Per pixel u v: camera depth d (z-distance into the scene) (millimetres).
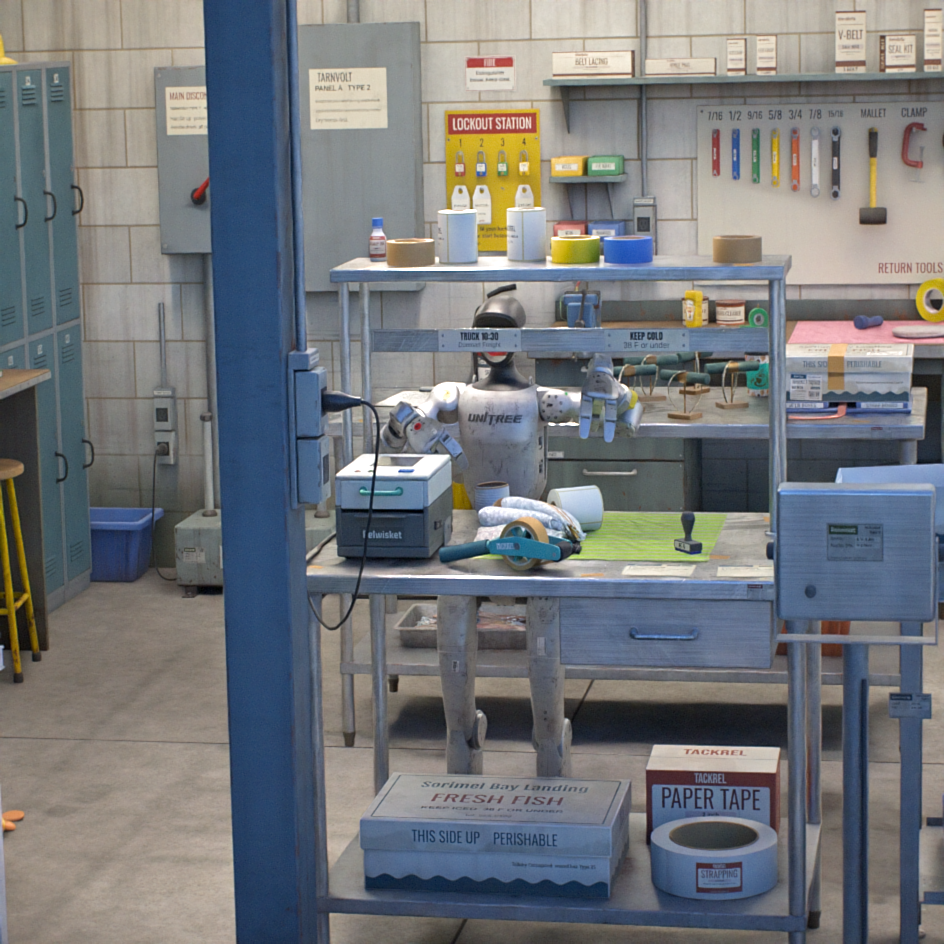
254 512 5045
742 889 5536
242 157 4945
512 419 6172
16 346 9138
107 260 10122
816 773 6021
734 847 5568
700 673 7455
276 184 4942
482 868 5607
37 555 8911
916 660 5401
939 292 9543
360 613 9399
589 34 9644
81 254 10138
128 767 7539
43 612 8938
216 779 7398
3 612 8528
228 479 5045
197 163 9819
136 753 7681
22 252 9193
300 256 5015
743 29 9536
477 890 5617
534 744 6313
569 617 5420
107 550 9993
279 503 5032
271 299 4975
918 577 4035
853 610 4062
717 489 9805
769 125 9555
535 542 5434
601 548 5664
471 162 9787
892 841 6698
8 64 9160
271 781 5120
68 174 9661
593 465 9209
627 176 9680
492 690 8288
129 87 10003
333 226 9761
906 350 7525
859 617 4062
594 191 9726
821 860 6564
